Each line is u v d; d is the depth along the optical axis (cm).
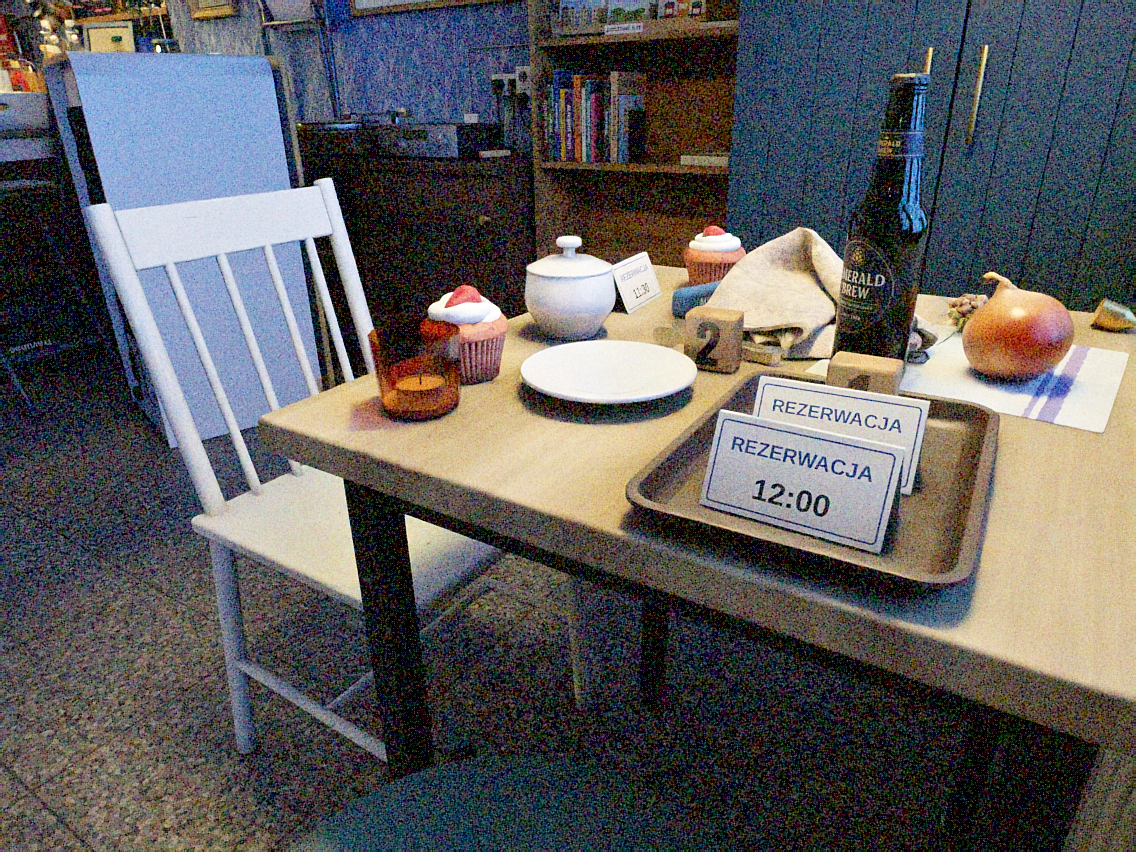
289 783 115.8
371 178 247.2
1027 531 40.6
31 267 311.9
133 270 93.6
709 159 200.0
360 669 138.9
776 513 40.8
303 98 308.8
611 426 54.5
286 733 125.0
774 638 43.5
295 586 163.2
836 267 72.7
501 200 223.0
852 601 35.2
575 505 44.0
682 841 56.4
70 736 125.1
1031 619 33.8
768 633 43.7
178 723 127.4
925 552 38.4
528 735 123.8
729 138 217.2
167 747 122.6
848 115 155.5
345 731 100.1
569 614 121.0
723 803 111.3
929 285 158.3
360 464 51.9
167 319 217.7
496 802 59.9
